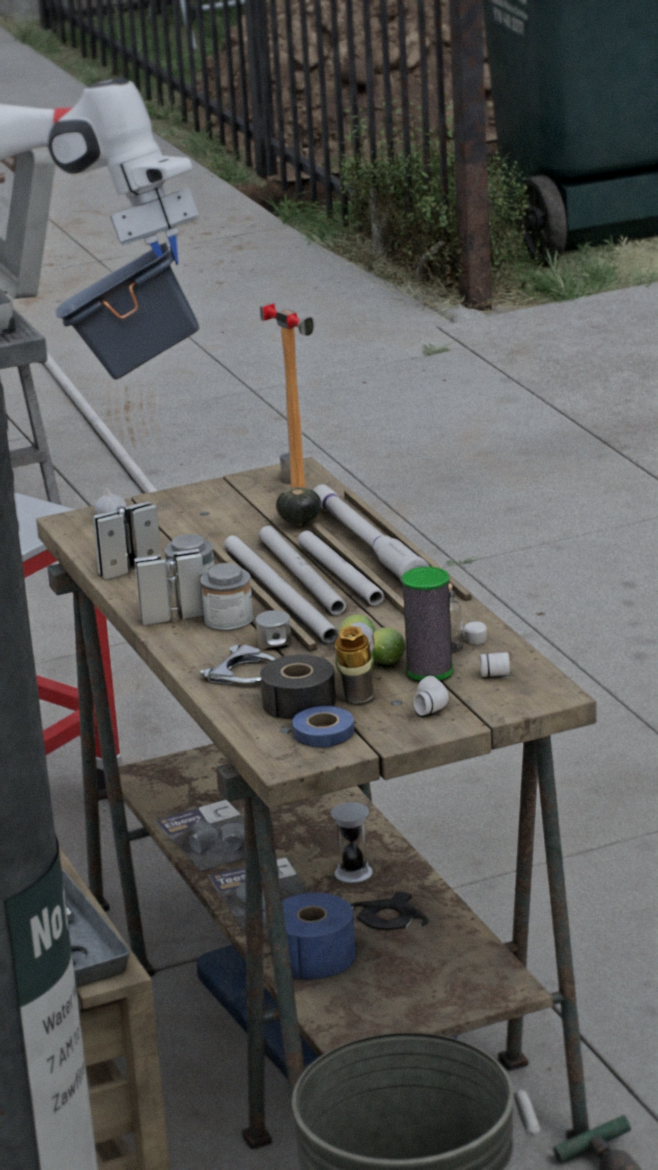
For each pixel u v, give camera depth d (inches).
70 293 311.15
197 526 177.13
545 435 265.87
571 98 304.39
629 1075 171.60
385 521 175.06
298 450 178.25
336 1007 161.03
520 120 313.38
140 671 225.32
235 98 368.14
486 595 234.62
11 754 72.43
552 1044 175.03
